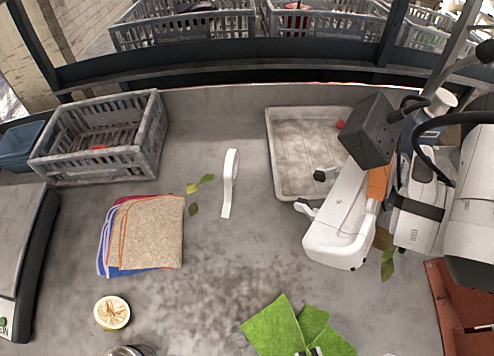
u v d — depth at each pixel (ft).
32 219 1.203
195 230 1.470
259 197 1.602
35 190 1.316
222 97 1.869
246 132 1.945
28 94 5.363
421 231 0.721
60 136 1.668
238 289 1.272
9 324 0.868
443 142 1.916
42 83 5.199
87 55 2.174
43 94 5.515
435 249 0.707
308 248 0.897
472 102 0.490
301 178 1.678
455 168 1.542
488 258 0.377
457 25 1.218
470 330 0.970
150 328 1.137
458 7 10.649
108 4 5.606
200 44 1.756
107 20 5.736
